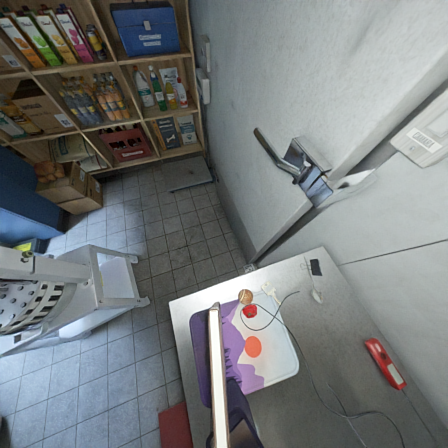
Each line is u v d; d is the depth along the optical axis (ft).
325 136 0.993
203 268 4.353
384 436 0.988
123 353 3.480
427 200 0.819
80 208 4.938
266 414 1.027
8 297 1.934
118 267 3.755
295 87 1.096
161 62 4.485
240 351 1.171
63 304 2.313
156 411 3.072
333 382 1.102
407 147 0.770
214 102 2.851
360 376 1.118
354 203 1.194
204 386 1.081
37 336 2.155
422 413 1.036
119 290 3.522
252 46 1.397
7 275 1.623
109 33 3.460
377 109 0.712
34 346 2.663
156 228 4.908
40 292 2.015
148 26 3.176
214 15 1.882
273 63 1.222
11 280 1.814
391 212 0.986
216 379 0.593
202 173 5.608
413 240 0.924
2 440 2.883
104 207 5.249
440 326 0.925
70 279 2.273
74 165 4.545
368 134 0.782
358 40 0.703
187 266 4.374
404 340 1.147
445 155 0.676
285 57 1.100
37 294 1.982
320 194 1.027
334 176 1.088
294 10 0.938
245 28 1.414
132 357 3.449
